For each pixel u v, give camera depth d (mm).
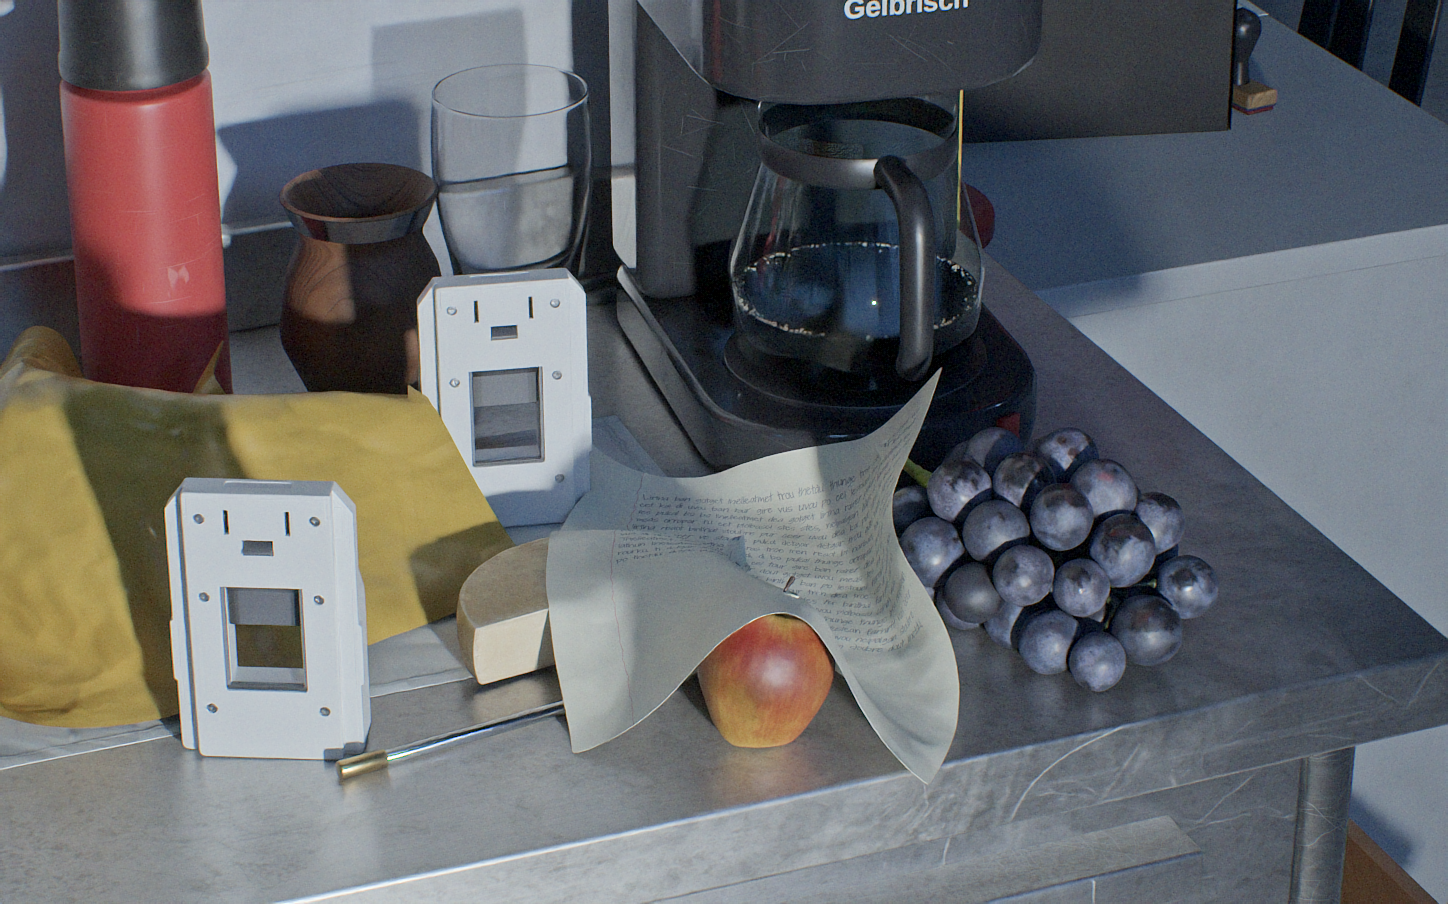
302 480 1621
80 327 1775
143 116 1697
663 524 1704
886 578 1618
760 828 1479
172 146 1710
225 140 1892
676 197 1832
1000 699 1550
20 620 1565
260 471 1614
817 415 1733
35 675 1563
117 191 1714
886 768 1497
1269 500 1725
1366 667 1572
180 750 1515
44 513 1547
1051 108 2619
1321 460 2540
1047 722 1531
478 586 1586
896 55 1647
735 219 1847
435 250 1944
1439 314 2525
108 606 1538
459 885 1434
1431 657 1581
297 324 1788
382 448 1651
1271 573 1655
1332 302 2485
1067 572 1547
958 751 1510
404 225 1764
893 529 1589
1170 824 1568
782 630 1487
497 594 1578
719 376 1776
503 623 1554
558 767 1500
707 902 1500
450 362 1659
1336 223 2477
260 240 1903
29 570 1547
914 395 1746
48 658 1565
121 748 1516
